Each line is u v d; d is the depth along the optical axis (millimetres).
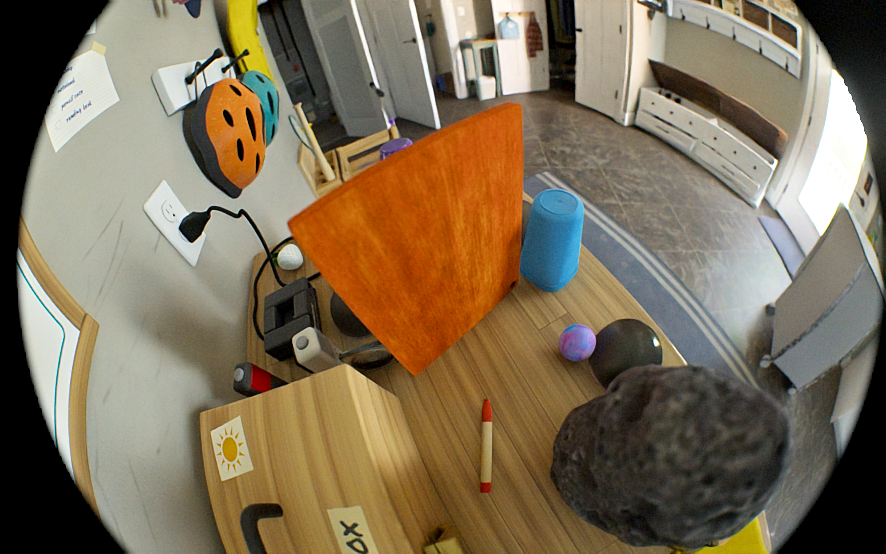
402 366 267
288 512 99
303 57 2761
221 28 365
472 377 250
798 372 406
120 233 122
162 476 73
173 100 199
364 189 116
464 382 248
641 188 1549
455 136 133
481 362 258
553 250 252
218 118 278
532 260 283
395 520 99
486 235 205
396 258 154
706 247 1159
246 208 460
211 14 284
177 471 93
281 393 154
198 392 178
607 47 1784
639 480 60
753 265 989
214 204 338
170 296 190
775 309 703
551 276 277
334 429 137
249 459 121
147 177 171
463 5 2168
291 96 3092
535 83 2906
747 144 1282
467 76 2859
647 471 59
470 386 244
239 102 298
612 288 282
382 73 2499
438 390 246
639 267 1176
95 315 72
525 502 166
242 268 380
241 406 148
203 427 134
